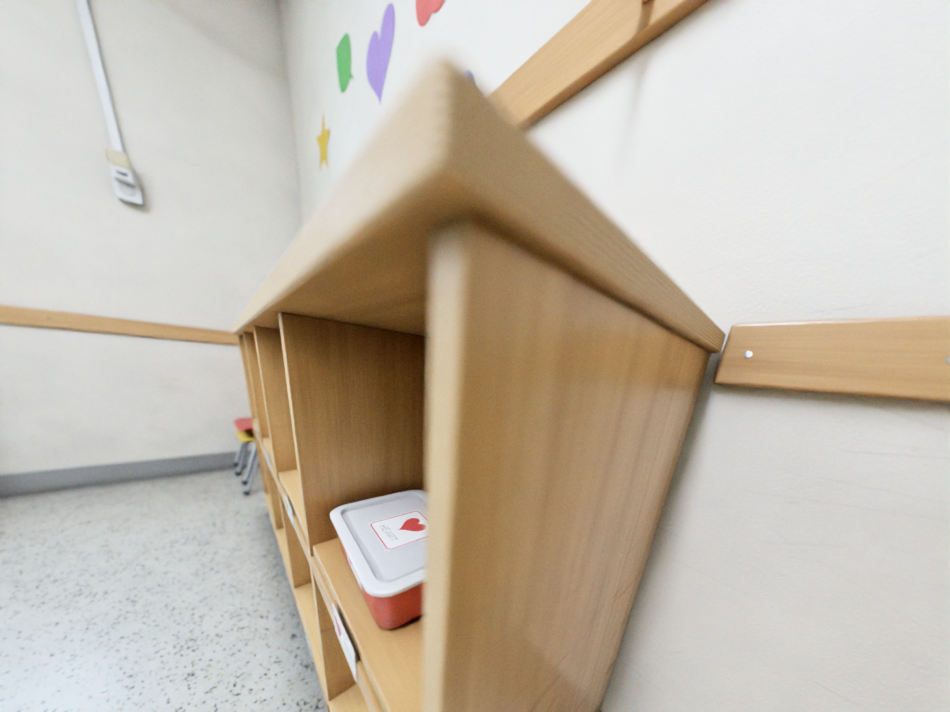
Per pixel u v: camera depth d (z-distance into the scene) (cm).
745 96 28.1
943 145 21.1
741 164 28.9
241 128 130.8
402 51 67.3
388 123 7.0
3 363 107.4
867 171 23.6
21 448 115.0
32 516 104.3
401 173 6.9
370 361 37.8
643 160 35.0
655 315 16.8
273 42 130.2
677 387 25.9
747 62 27.7
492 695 17.0
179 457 146.3
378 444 41.9
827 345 25.5
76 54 100.7
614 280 12.0
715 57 29.2
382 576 27.1
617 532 25.7
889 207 23.1
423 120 6.0
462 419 9.3
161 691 56.0
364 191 8.5
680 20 30.8
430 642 13.0
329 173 112.7
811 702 30.7
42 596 73.6
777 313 28.5
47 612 69.5
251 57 127.1
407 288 15.7
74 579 79.5
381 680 23.6
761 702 33.9
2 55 92.7
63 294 111.9
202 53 118.2
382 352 38.6
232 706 54.7
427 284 14.6
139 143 114.1
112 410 127.9
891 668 26.4
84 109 104.5
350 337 35.4
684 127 31.8
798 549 29.8
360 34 80.4
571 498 16.9
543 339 11.0
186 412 144.1
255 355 78.3
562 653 24.4
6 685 54.7
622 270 12.1
